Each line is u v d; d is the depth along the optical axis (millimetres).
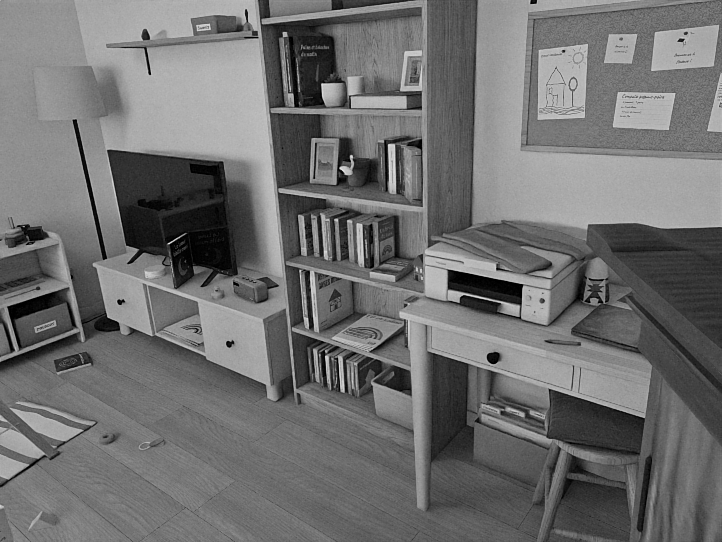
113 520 1990
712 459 526
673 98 1597
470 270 1664
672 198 1683
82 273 3588
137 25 2999
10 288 3086
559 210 1899
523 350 1490
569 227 1895
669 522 616
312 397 2511
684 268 534
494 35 1862
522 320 1620
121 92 3273
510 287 1667
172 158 2777
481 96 1949
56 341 3345
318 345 2591
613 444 1510
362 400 2454
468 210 2075
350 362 2438
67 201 3440
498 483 2071
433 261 1736
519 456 2044
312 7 1924
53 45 3238
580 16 1680
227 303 2580
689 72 1558
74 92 2984
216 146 2898
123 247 3772
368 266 2224
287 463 2223
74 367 3004
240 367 2634
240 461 2247
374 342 2242
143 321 3081
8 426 2530
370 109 1881
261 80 2567
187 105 2943
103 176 3585
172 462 2263
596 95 1715
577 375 1460
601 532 1848
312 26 2257
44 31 3192
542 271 1530
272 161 2225
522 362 1547
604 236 613
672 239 607
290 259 2374
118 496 2100
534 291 1558
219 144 2879
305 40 2091
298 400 2592
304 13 1952
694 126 1587
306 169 2369
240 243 3014
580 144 1784
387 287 2058
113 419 2564
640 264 549
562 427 1559
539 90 1812
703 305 456
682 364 550
